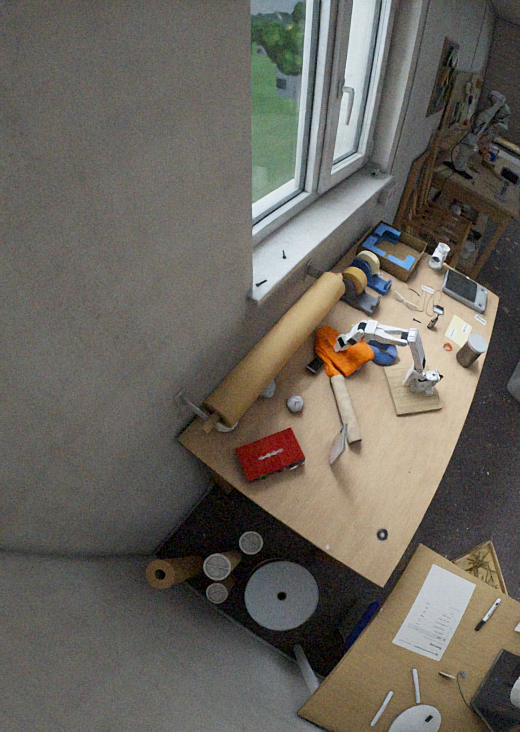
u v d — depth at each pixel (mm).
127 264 467
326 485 891
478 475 1709
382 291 1245
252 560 1525
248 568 1503
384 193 1357
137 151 355
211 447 951
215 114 411
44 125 236
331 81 706
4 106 186
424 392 1015
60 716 227
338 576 1470
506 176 1672
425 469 903
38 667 291
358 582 1446
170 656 630
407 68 822
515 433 1837
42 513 578
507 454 1764
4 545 501
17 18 128
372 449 943
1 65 154
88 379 527
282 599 1040
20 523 524
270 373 875
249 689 685
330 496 874
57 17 155
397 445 947
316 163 949
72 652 390
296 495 878
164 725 343
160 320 616
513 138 3314
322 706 641
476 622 736
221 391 823
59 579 601
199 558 1438
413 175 1637
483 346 995
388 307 1231
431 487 873
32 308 361
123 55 242
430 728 532
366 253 1201
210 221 569
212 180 505
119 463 767
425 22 665
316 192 1073
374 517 838
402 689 646
